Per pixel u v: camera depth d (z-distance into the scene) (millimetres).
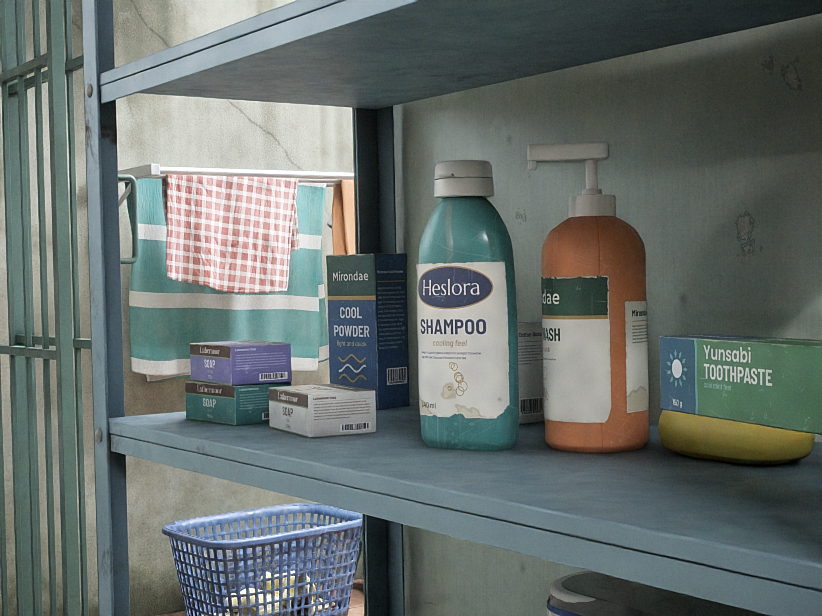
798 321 975
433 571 1371
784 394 661
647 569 636
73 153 2609
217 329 3489
